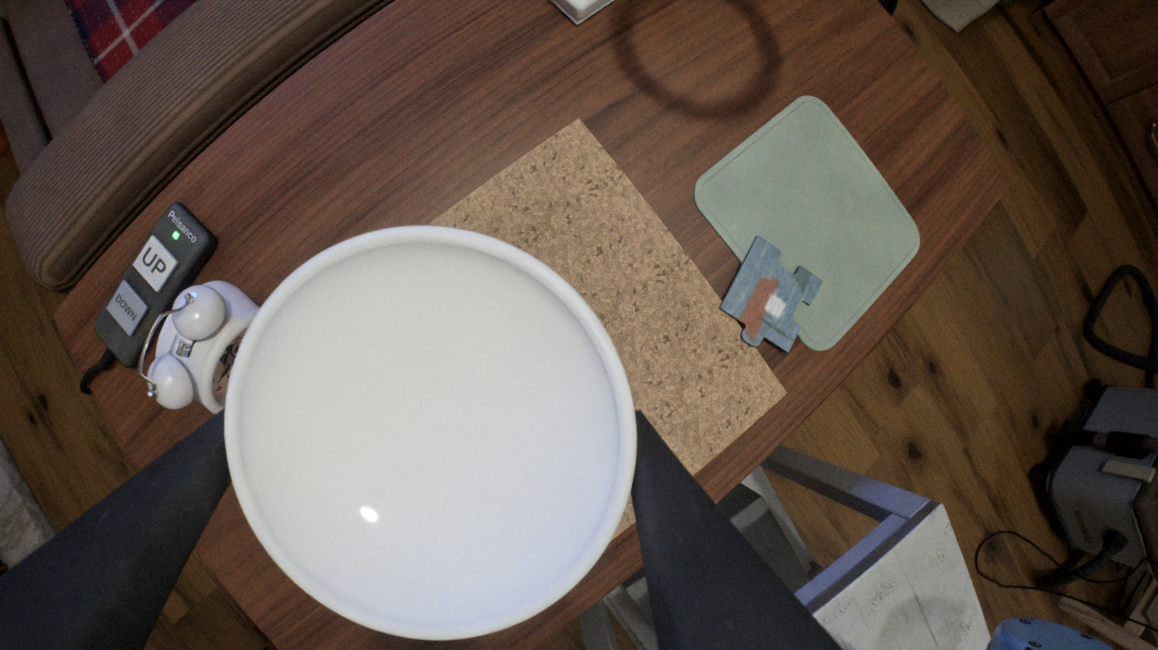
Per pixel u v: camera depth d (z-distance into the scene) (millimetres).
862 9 430
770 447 398
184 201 363
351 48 382
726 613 69
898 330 1079
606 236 389
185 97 372
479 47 391
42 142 497
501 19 394
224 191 367
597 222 389
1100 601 1133
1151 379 1156
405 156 382
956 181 429
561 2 385
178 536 76
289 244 371
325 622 358
